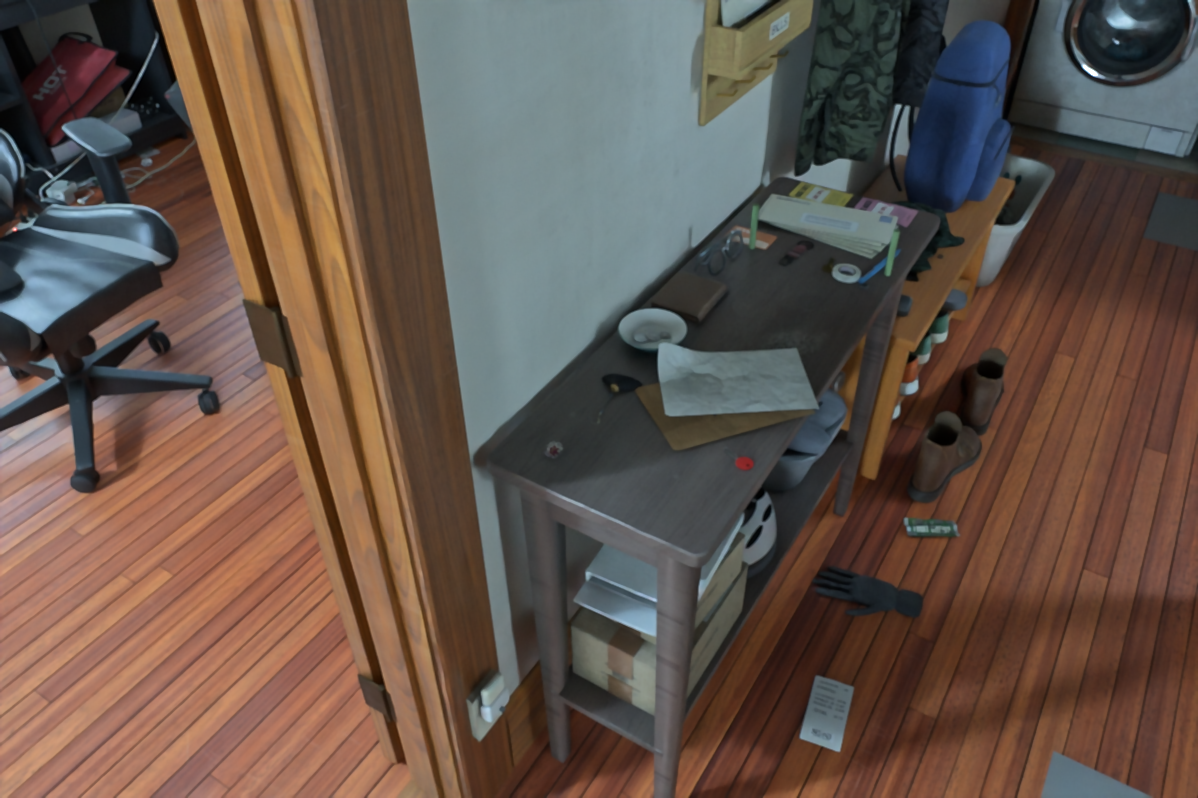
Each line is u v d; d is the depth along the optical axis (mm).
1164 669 1931
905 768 1770
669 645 1347
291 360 1125
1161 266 3128
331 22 808
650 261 1579
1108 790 1732
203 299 3029
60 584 2130
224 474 2402
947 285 2216
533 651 1712
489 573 1456
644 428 1322
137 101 4003
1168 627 2012
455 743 1536
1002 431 2501
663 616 1312
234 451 2469
